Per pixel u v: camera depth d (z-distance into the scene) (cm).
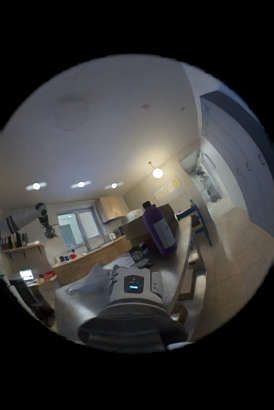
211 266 64.1
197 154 275.0
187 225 49.2
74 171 126.0
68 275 78.4
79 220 208.3
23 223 15.3
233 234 74.9
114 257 154.3
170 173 242.1
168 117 92.8
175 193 240.4
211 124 48.2
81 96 27.3
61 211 177.1
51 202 150.5
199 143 168.2
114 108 60.3
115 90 35.1
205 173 333.6
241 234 56.8
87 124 66.6
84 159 116.7
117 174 205.2
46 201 135.6
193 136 156.9
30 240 79.5
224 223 123.7
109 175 193.3
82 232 200.3
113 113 67.1
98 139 96.8
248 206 52.8
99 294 16.6
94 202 256.0
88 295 16.0
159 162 236.5
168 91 40.5
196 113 79.1
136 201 328.7
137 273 11.1
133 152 157.4
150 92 44.3
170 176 243.6
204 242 128.2
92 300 13.2
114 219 269.0
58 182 121.5
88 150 105.5
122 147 133.3
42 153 57.8
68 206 188.0
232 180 103.4
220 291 21.8
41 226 114.2
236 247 50.6
